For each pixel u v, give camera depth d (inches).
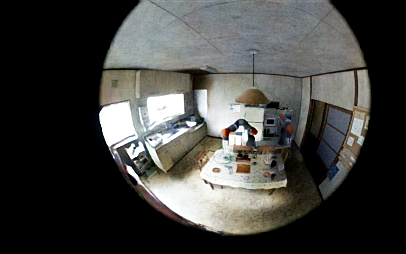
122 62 17.51
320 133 98.64
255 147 60.43
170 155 62.62
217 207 28.37
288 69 77.92
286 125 60.55
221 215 20.26
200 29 23.07
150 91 53.43
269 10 13.29
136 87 42.70
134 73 39.98
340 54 15.05
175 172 56.14
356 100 14.46
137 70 42.98
